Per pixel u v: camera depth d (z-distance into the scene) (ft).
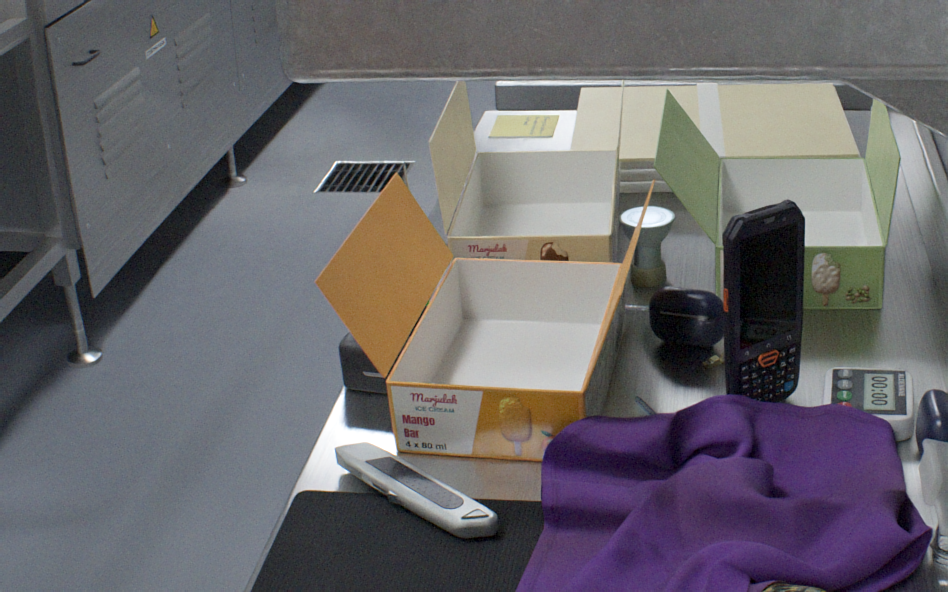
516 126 5.339
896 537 2.692
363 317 3.154
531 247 3.900
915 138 4.485
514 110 5.929
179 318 10.140
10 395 8.903
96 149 9.363
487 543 2.825
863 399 3.284
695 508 2.842
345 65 0.553
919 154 4.384
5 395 8.898
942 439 2.999
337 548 2.787
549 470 3.100
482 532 2.829
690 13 0.542
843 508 2.819
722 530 2.825
